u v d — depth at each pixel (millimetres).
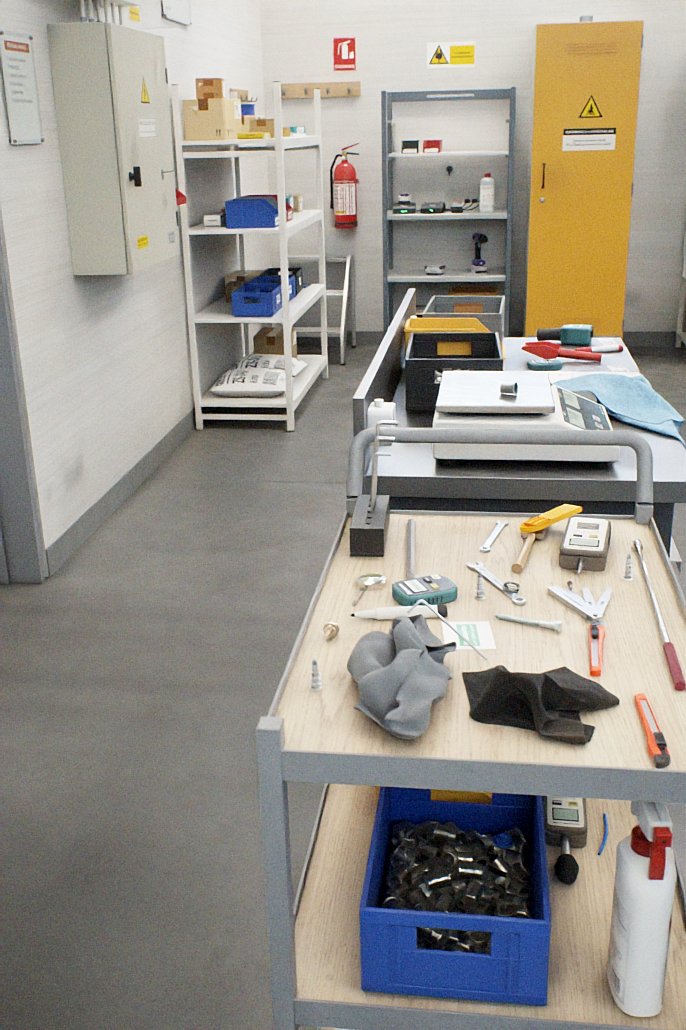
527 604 1398
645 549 1566
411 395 2265
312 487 4517
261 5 6720
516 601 1395
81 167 3695
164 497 4440
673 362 6646
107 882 2175
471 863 1303
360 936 1165
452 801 1471
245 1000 1873
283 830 1108
